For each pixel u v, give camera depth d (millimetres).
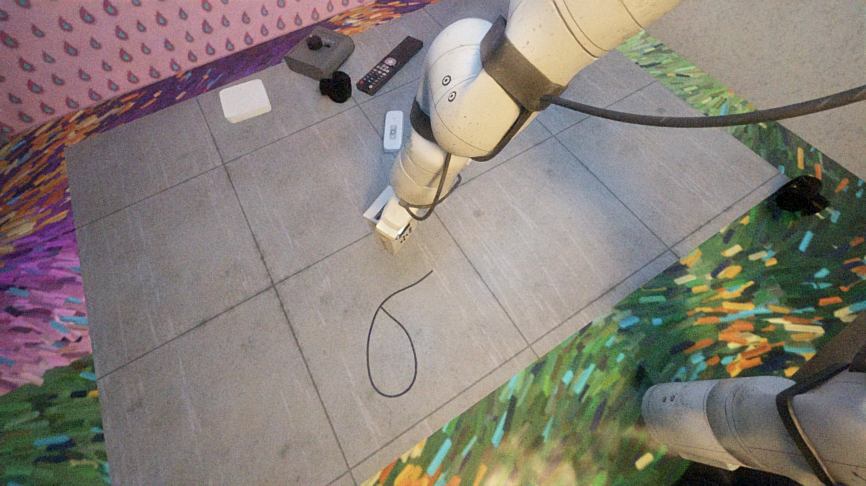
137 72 825
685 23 874
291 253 637
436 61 257
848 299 574
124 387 540
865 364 255
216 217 677
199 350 563
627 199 671
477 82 220
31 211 696
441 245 637
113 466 493
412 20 946
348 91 815
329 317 582
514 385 528
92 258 643
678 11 875
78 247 655
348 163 729
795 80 738
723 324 561
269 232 659
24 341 578
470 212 667
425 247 636
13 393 542
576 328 563
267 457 493
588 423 503
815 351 539
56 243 661
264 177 718
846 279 590
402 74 849
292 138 764
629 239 633
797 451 285
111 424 517
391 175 408
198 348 564
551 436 497
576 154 724
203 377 544
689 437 413
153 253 645
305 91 831
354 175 714
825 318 561
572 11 181
